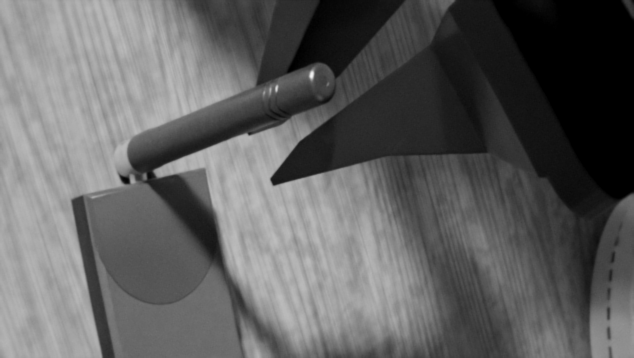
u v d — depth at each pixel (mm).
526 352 291
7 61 188
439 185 273
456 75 116
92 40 203
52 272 189
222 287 205
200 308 200
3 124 186
